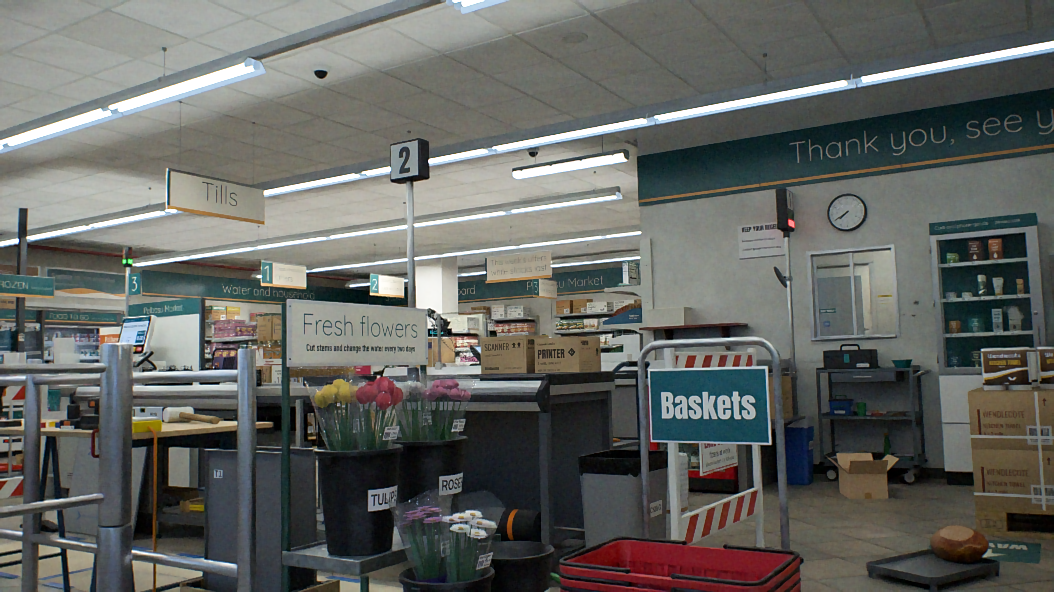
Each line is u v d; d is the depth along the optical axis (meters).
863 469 5.703
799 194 7.275
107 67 6.207
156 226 12.809
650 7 5.425
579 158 8.398
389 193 10.889
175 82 5.640
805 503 5.602
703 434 2.046
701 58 6.364
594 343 4.626
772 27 5.797
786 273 7.110
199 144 8.352
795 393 7.012
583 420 4.215
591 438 4.186
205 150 8.574
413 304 4.670
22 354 7.046
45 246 13.784
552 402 3.671
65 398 6.599
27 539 2.746
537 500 4.326
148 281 15.663
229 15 5.376
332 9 5.331
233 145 8.418
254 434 2.239
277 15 5.396
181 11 5.296
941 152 6.690
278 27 5.584
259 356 9.994
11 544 4.839
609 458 3.556
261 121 7.648
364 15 4.824
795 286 7.247
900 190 6.848
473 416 4.566
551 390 3.623
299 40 5.096
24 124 6.727
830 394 6.995
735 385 2.012
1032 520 4.675
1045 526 4.565
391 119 7.696
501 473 4.451
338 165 9.347
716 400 2.034
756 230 7.451
